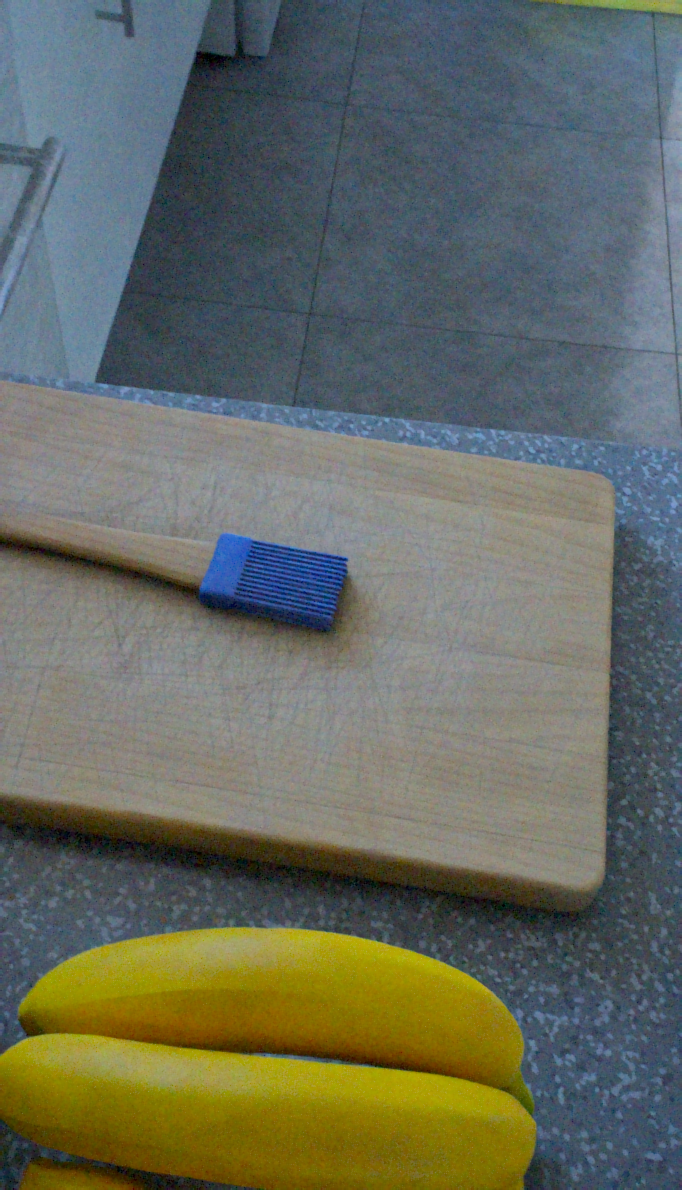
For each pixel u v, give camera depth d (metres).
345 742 0.505
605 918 0.490
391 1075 0.367
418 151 2.369
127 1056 0.374
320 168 2.316
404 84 2.500
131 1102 0.363
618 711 0.549
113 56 1.657
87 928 0.474
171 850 0.495
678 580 0.597
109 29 1.624
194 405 0.646
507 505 0.589
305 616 0.533
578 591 0.560
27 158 1.177
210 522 0.570
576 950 0.482
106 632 0.529
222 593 0.532
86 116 1.552
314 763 0.498
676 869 0.505
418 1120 0.358
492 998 0.395
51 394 0.612
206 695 0.514
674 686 0.559
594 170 2.368
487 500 0.590
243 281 2.111
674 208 2.312
